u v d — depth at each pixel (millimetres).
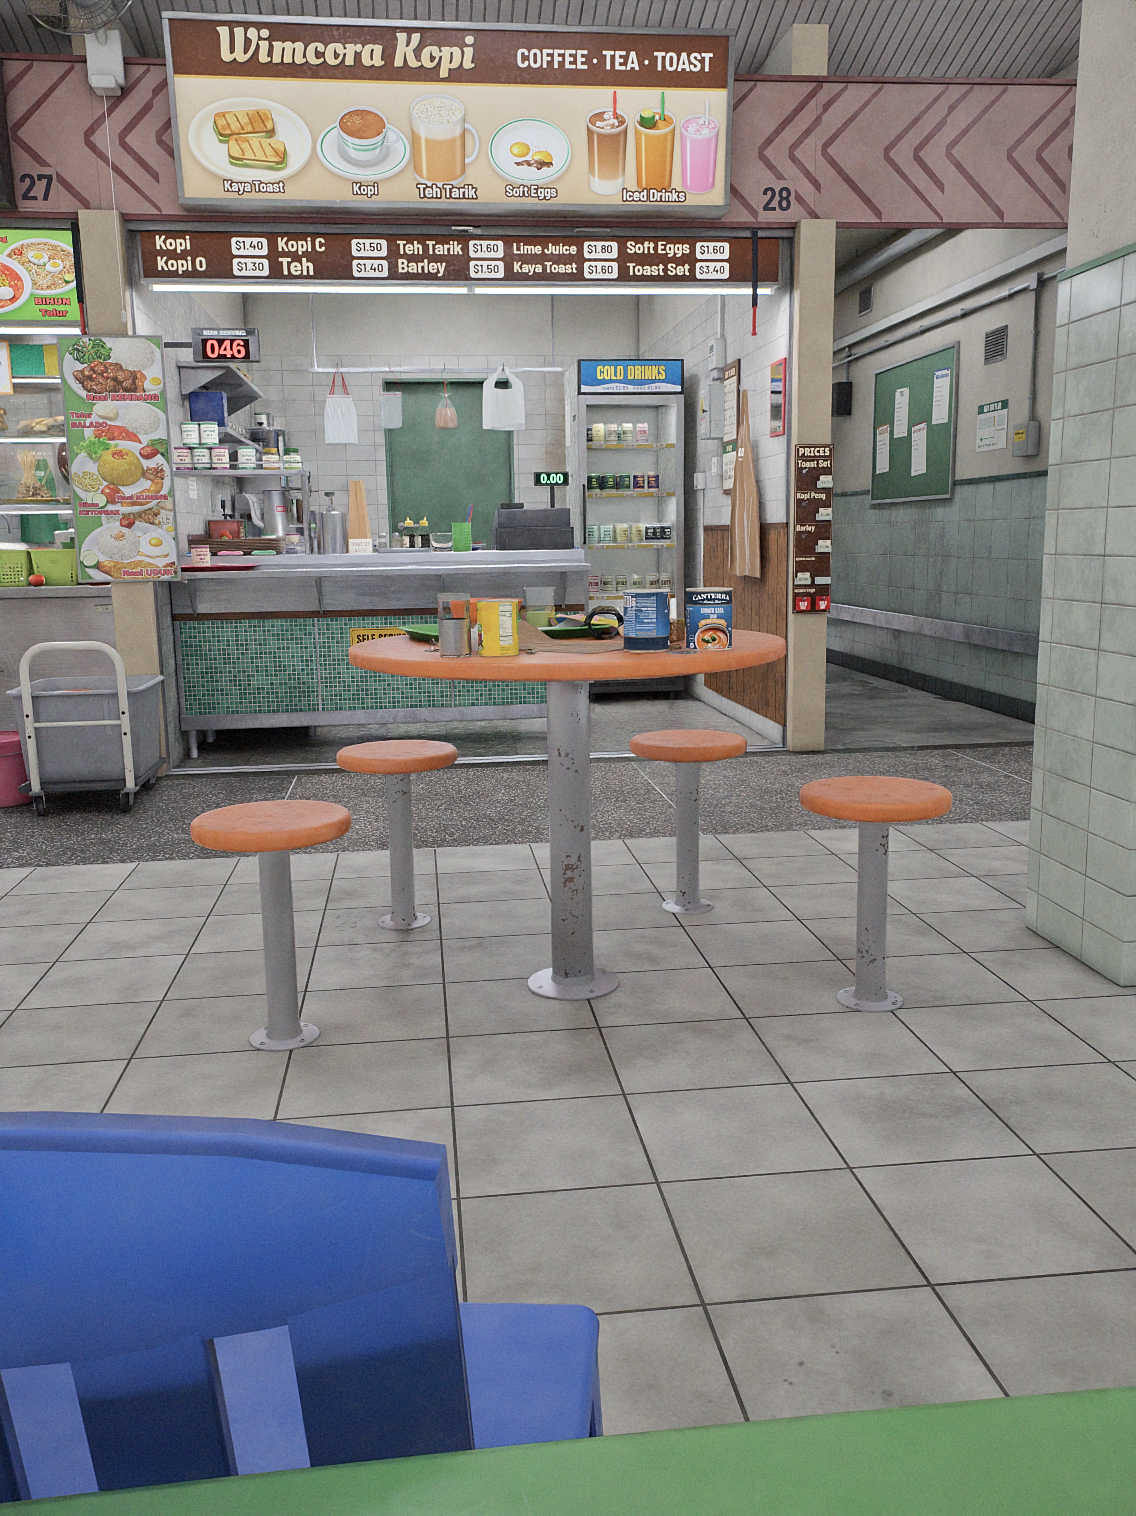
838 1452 297
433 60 4690
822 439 5233
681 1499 284
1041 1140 1976
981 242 6514
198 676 5501
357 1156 325
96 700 4413
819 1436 302
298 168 4736
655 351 8101
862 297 8188
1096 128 2613
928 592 7326
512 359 8575
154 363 4852
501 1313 851
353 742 5938
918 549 7447
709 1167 1907
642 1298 1586
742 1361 1465
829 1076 2216
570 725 2549
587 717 2573
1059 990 2608
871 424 8131
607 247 5148
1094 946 2715
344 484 8585
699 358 6895
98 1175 302
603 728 6224
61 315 4947
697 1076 2224
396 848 3088
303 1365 345
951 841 3856
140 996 2671
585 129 4818
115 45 4672
